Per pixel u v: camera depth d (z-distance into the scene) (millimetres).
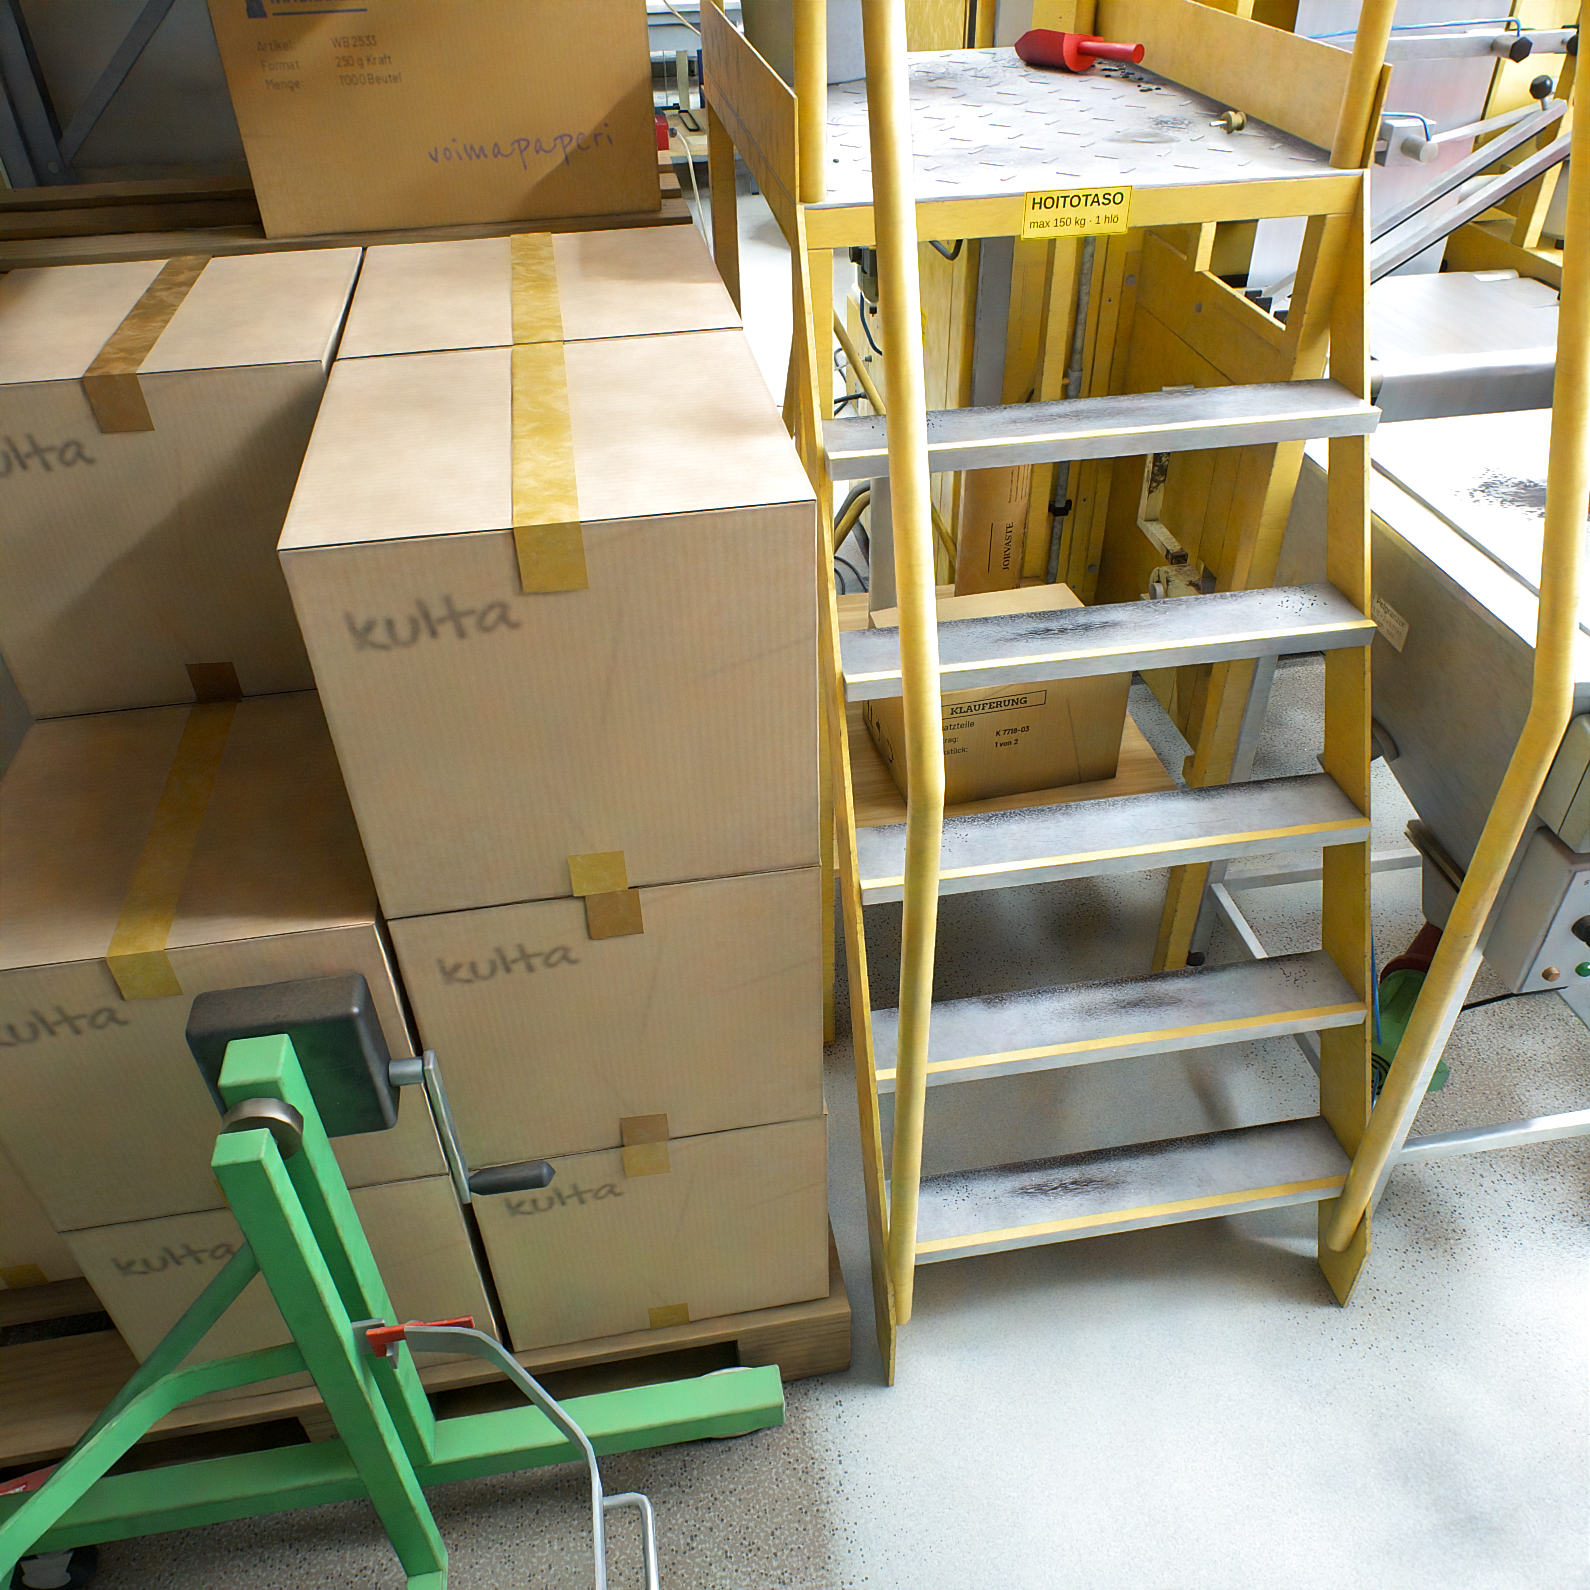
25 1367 1580
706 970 1246
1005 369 2507
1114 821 1567
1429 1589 1487
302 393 1246
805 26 1255
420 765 1052
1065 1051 1564
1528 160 1916
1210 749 1892
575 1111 1337
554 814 1104
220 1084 1045
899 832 1558
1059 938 2332
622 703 1050
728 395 1138
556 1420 1134
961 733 1995
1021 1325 1751
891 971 2275
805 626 1035
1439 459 1643
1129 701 2923
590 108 1879
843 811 1500
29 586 1316
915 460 1053
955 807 2078
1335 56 1454
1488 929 1473
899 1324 1646
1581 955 1424
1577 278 1099
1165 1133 1993
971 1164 1955
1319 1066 1862
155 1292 1397
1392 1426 1634
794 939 1240
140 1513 1414
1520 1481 1579
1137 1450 1617
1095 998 1632
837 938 2343
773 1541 1542
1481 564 1425
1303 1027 1608
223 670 1406
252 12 1732
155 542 1310
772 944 1239
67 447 1241
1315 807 1580
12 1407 1541
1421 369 1916
